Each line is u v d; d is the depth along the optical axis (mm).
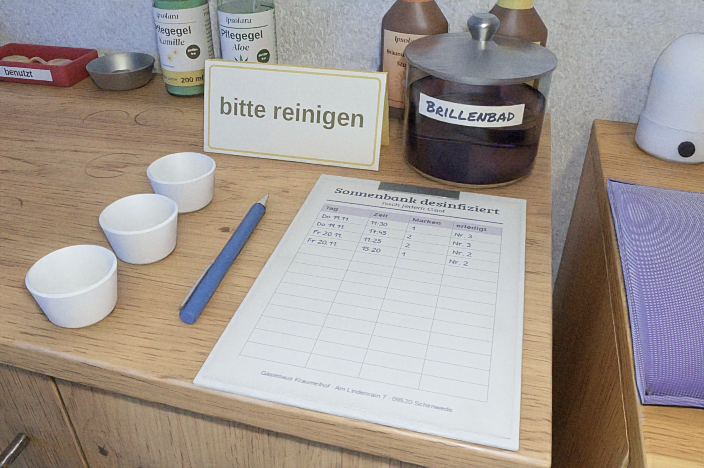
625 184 438
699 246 359
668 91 475
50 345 318
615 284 376
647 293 329
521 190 458
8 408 391
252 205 424
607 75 554
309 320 331
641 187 431
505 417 276
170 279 366
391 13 524
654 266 346
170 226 371
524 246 392
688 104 468
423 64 428
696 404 273
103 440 378
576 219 595
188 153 444
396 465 311
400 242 393
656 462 259
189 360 310
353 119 475
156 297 352
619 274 373
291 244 391
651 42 529
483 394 287
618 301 361
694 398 275
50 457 412
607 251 417
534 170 485
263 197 434
